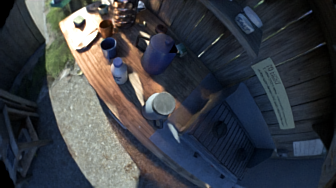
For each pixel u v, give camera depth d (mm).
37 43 725
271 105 550
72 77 1079
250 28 213
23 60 555
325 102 192
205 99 651
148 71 564
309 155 354
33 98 719
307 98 309
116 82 486
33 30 493
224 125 558
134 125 497
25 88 637
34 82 749
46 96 855
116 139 1154
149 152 1257
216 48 611
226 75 695
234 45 515
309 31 157
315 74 219
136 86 543
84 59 463
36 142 461
